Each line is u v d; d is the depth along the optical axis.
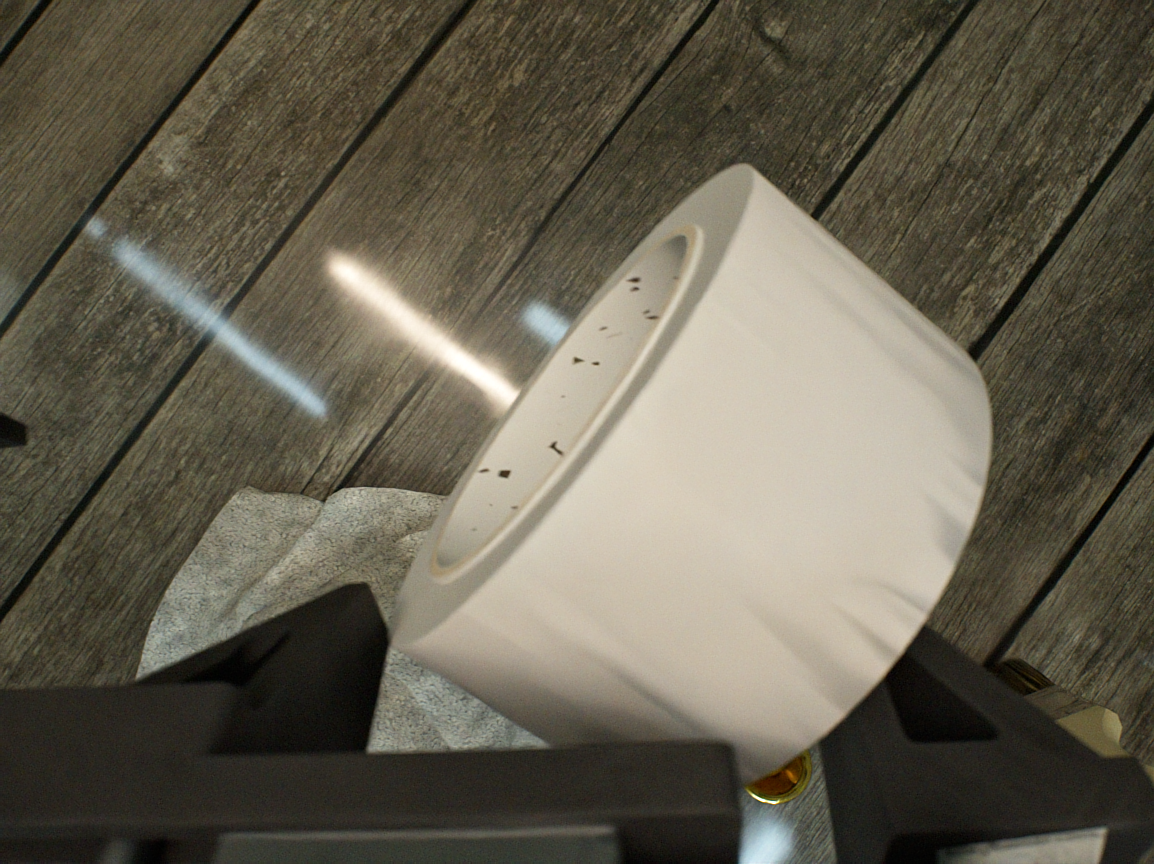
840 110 0.398
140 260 0.409
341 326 0.402
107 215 0.411
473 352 0.398
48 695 0.088
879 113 0.397
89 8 0.420
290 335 0.402
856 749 0.103
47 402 0.406
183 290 0.407
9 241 0.413
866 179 0.395
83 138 0.415
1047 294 0.387
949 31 0.398
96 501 0.401
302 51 0.413
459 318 0.399
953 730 0.105
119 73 0.416
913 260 0.391
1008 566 0.379
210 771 0.078
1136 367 0.383
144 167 0.412
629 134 0.402
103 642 0.396
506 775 0.074
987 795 0.090
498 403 0.395
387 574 0.353
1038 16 0.397
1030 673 0.354
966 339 0.387
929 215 0.392
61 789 0.078
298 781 0.076
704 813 0.069
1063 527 0.379
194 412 0.402
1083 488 0.380
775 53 0.401
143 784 0.078
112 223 0.411
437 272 0.401
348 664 0.120
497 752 0.076
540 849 0.071
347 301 0.402
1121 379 0.383
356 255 0.404
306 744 0.103
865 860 0.102
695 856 0.075
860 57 0.399
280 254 0.406
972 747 0.095
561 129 0.403
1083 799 0.088
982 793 0.090
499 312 0.398
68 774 0.080
